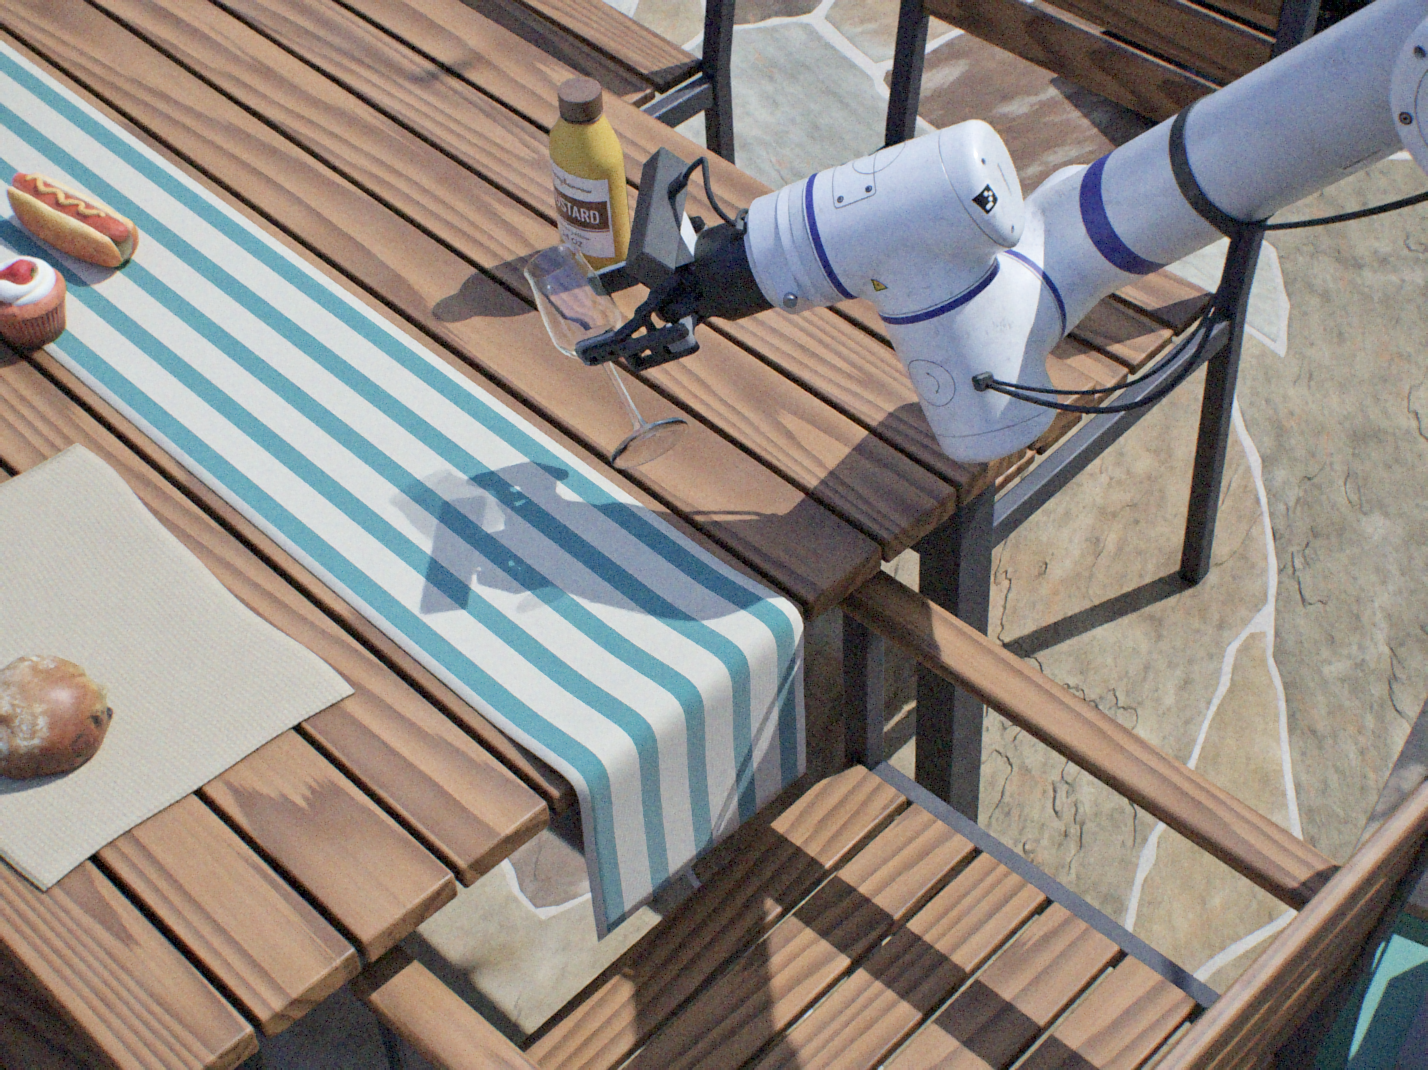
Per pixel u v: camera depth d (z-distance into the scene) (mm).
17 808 1800
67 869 1759
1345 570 2910
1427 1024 2181
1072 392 1772
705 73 2950
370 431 2073
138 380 2133
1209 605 2882
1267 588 2898
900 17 2735
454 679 1871
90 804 1800
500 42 2473
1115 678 2809
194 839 1776
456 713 1850
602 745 1805
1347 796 2675
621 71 2943
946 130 1762
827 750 2755
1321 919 1512
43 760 1801
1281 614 2866
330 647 1903
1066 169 1930
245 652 1899
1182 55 2493
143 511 2012
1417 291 3259
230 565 1971
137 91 2443
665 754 1848
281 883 1745
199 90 2439
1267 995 1520
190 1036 1658
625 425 2064
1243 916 2570
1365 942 1778
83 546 1991
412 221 2281
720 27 2897
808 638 2875
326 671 1881
